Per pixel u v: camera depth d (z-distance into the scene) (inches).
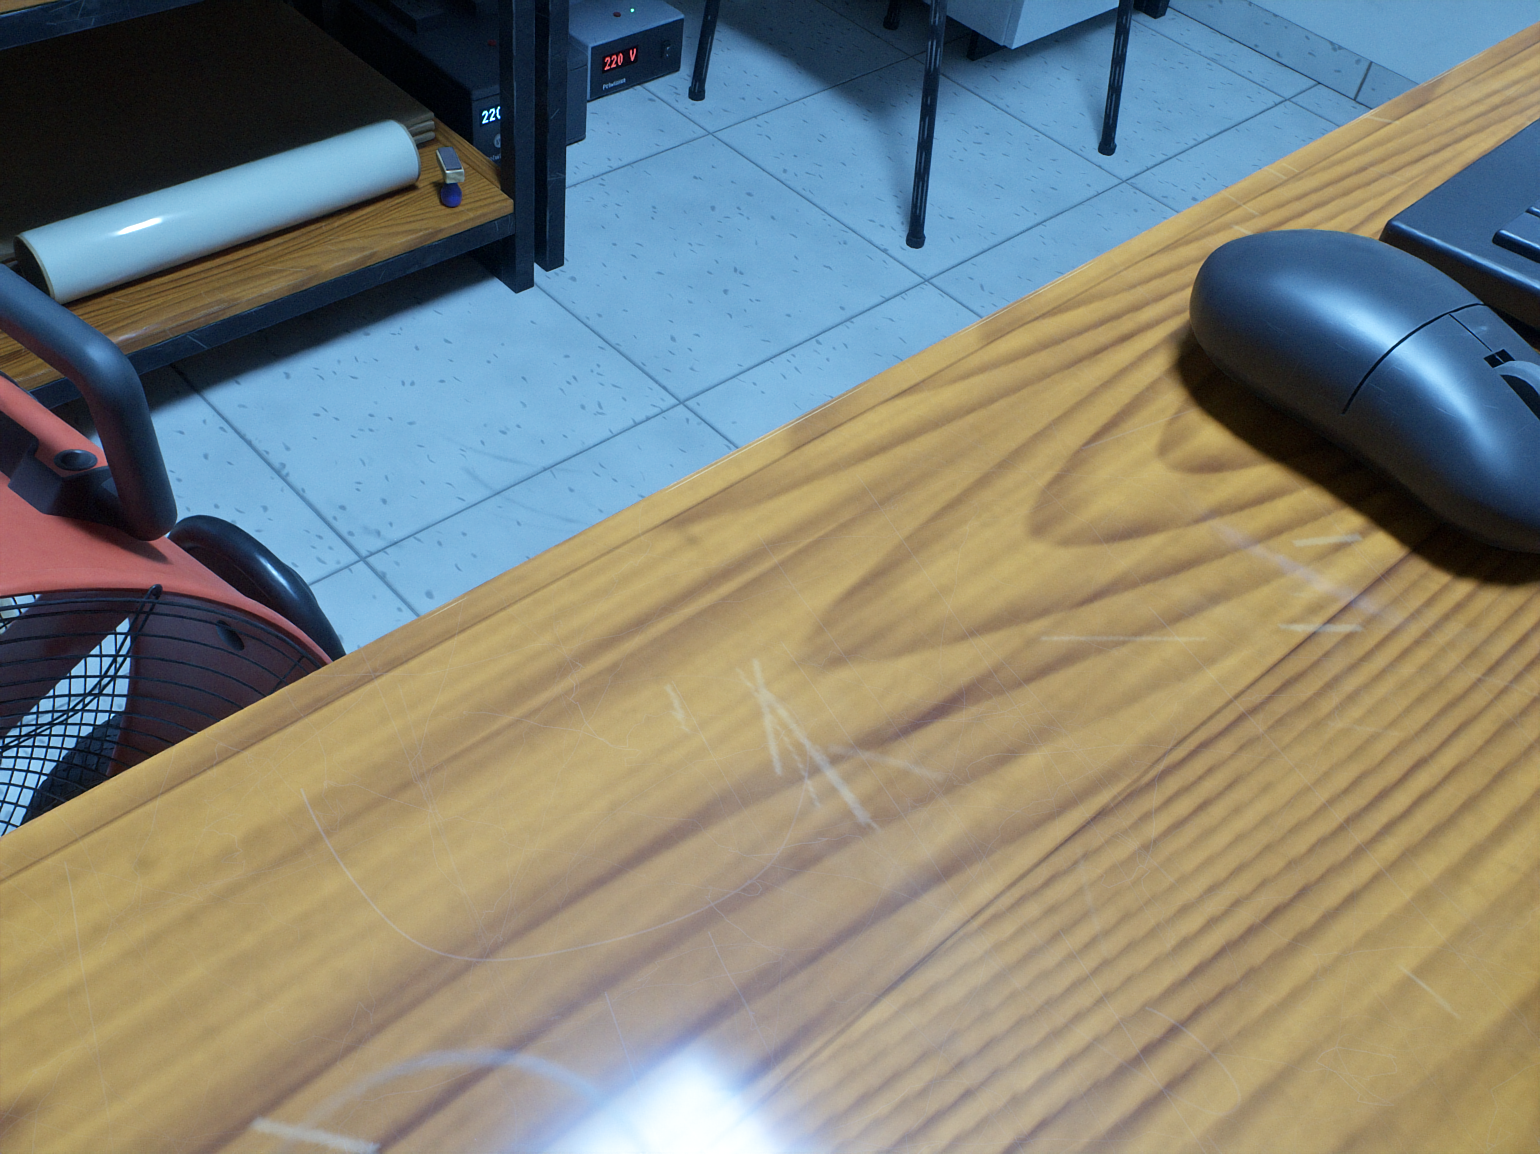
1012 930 10.59
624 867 10.58
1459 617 13.30
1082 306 15.98
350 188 69.15
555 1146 9.19
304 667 34.08
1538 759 12.26
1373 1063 10.21
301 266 67.40
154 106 72.59
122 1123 9.02
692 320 77.13
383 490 66.06
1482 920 11.11
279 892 10.16
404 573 62.81
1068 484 13.97
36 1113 9.01
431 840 10.56
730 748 11.40
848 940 10.38
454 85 80.77
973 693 12.06
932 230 85.38
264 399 69.27
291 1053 9.41
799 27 100.40
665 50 92.01
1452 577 13.65
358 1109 9.22
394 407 69.91
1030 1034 10.06
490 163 74.91
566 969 10.00
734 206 84.84
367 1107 9.23
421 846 10.52
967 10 98.22
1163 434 14.63
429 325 74.39
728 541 12.95
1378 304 13.86
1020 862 10.99
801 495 13.46
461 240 72.09
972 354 15.19
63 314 25.43
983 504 13.65
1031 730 11.86
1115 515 13.74
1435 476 13.44
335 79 76.21
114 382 25.08
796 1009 9.98
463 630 11.92
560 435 69.88
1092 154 93.11
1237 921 10.86
